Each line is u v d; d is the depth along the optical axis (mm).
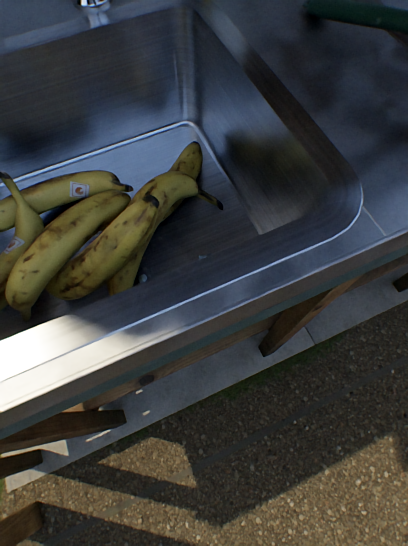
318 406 1004
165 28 361
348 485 918
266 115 291
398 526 876
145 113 439
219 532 883
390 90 284
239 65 302
